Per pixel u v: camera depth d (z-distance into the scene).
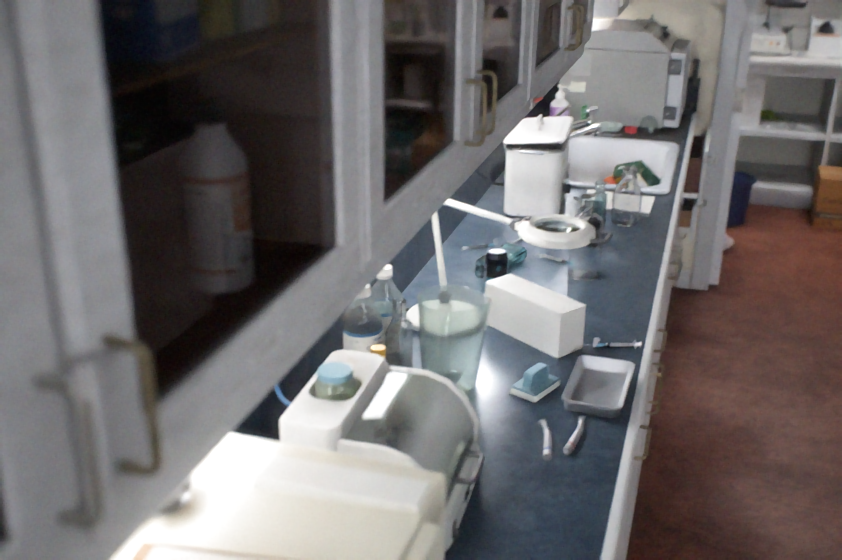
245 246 1.060
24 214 0.568
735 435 3.431
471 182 2.984
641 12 4.284
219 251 1.043
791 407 3.619
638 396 1.933
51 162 0.592
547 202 2.910
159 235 1.213
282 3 1.052
